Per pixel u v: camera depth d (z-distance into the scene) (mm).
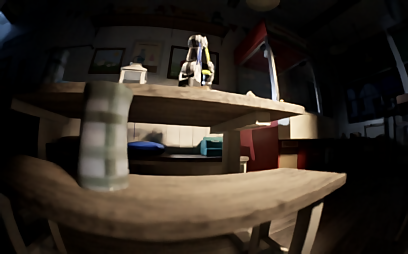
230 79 1868
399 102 280
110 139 266
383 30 1090
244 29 2075
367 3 1005
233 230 199
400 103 274
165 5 1752
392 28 845
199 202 258
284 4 1953
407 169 705
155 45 1627
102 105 260
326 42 2654
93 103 253
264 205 232
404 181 526
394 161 1049
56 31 1173
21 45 862
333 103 2660
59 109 608
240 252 559
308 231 280
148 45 1601
